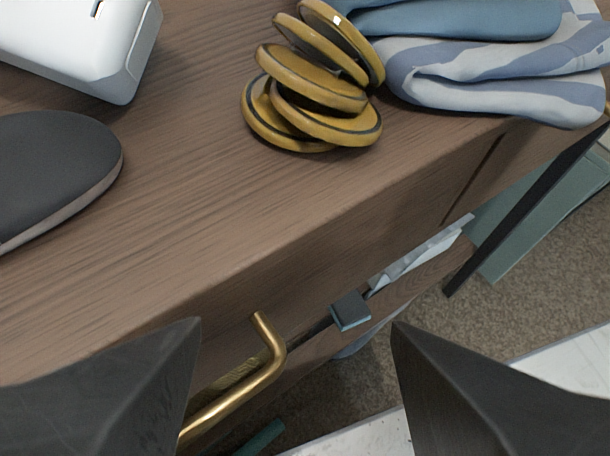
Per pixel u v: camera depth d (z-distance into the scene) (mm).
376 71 219
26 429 51
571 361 163
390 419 145
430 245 849
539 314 1103
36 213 170
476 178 322
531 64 241
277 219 201
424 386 82
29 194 169
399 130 240
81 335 164
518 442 52
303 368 785
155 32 213
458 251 953
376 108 247
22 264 176
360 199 213
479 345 1041
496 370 75
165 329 94
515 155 342
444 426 71
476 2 247
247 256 189
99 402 58
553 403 62
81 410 56
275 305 256
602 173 778
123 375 68
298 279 247
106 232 188
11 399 58
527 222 954
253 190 208
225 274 184
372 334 982
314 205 207
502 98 242
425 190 268
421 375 84
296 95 210
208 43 260
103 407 57
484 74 237
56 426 52
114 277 178
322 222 204
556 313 1110
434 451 75
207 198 203
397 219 277
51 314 167
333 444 139
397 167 226
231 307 217
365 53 210
